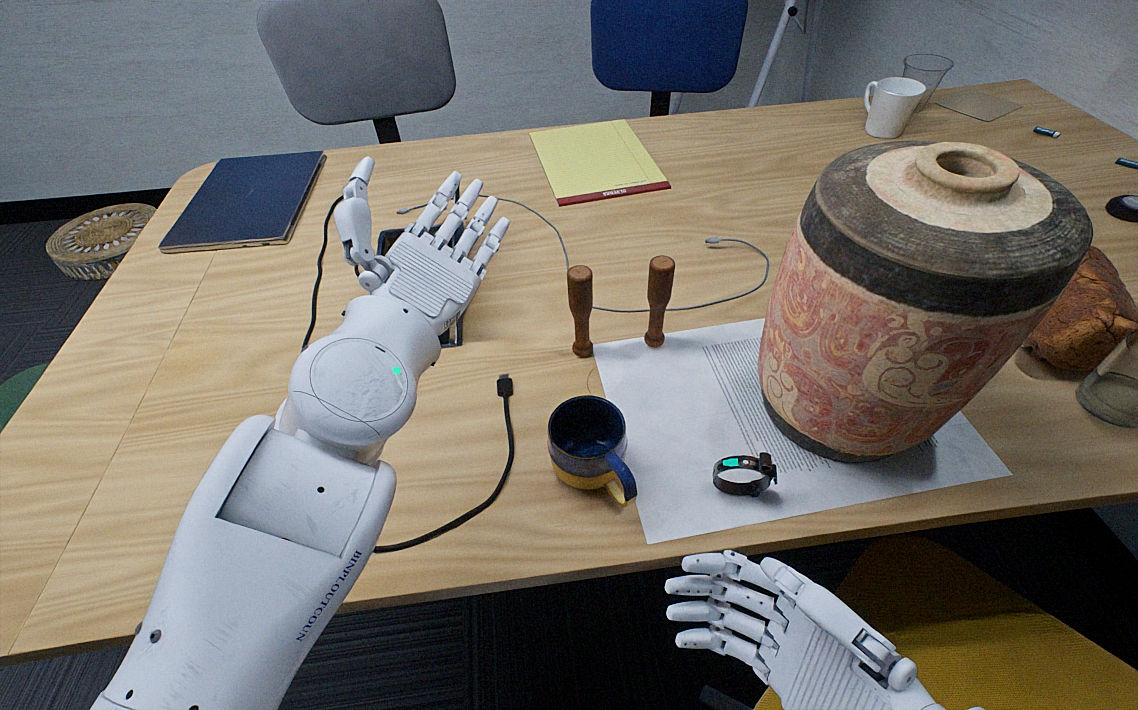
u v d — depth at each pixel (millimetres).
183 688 252
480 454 654
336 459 331
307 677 1169
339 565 297
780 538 570
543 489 620
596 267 876
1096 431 640
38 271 2171
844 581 782
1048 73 1217
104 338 815
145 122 2162
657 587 1264
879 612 737
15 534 611
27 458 678
